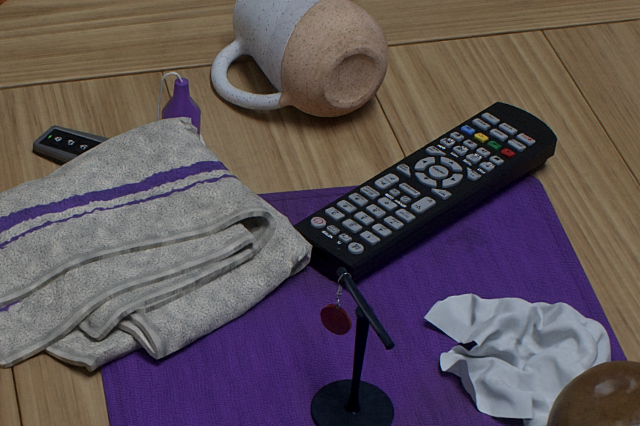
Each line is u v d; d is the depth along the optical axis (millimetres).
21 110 1226
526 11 1306
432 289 1071
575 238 1108
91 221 1077
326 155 1178
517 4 1313
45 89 1244
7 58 1275
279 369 1022
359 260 1058
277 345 1037
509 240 1104
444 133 1194
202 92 1237
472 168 1117
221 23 1303
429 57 1263
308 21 1157
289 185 1155
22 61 1272
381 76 1176
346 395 999
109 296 1033
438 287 1073
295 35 1159
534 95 1225
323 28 1151
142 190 1099
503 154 1125
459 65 1254
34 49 1283
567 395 925
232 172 1167
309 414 994
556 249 1097
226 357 1031
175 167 1107
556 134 1190
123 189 1101
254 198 1081
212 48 1278
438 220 1093
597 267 1087
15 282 1064
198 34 1293
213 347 1037
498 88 1232
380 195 1101
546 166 1164
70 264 1051
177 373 1022
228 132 1200
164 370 1024
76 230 1072
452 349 1028
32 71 1262
